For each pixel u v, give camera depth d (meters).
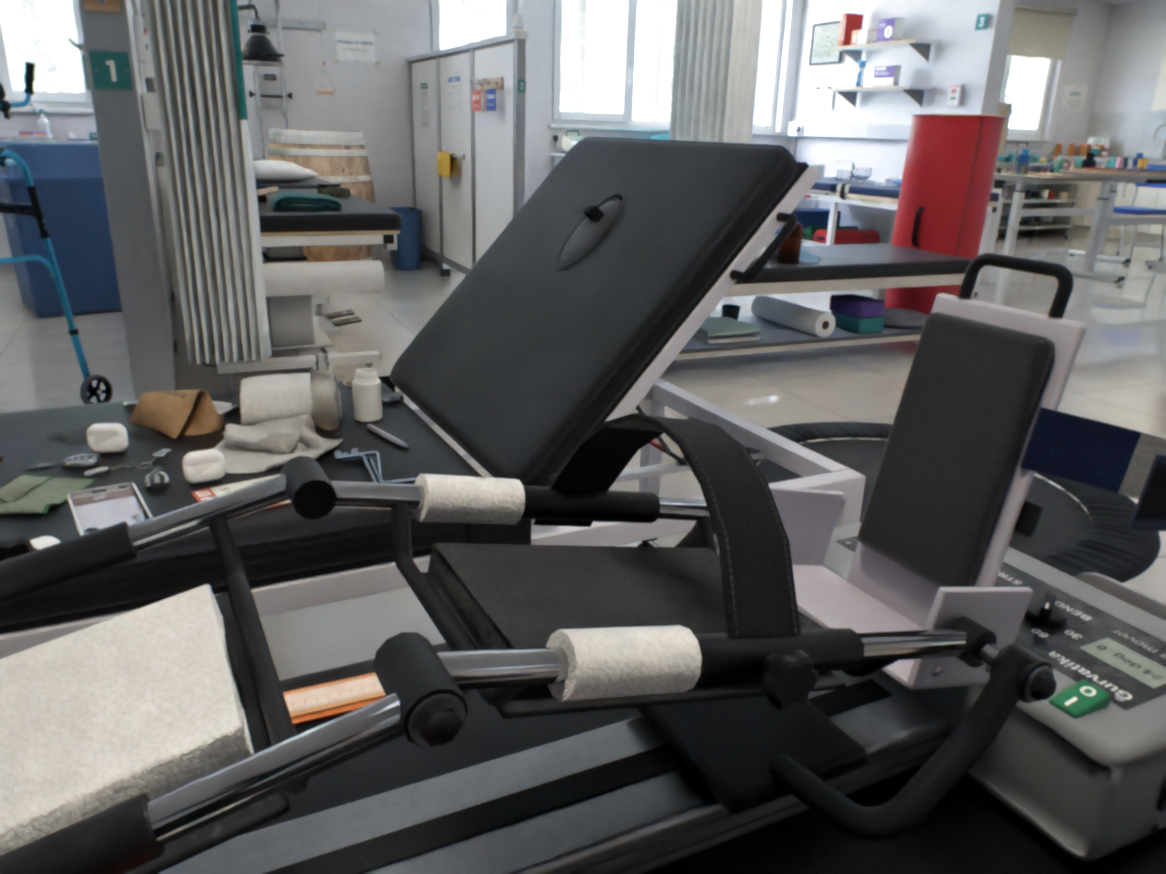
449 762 0.722
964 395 0.669
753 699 0.690
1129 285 6.800
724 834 0.623
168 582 1.069
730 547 0.492
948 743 0.545
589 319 1.384
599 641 0.432
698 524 0.736
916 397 0.706
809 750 0.634
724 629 0.560
